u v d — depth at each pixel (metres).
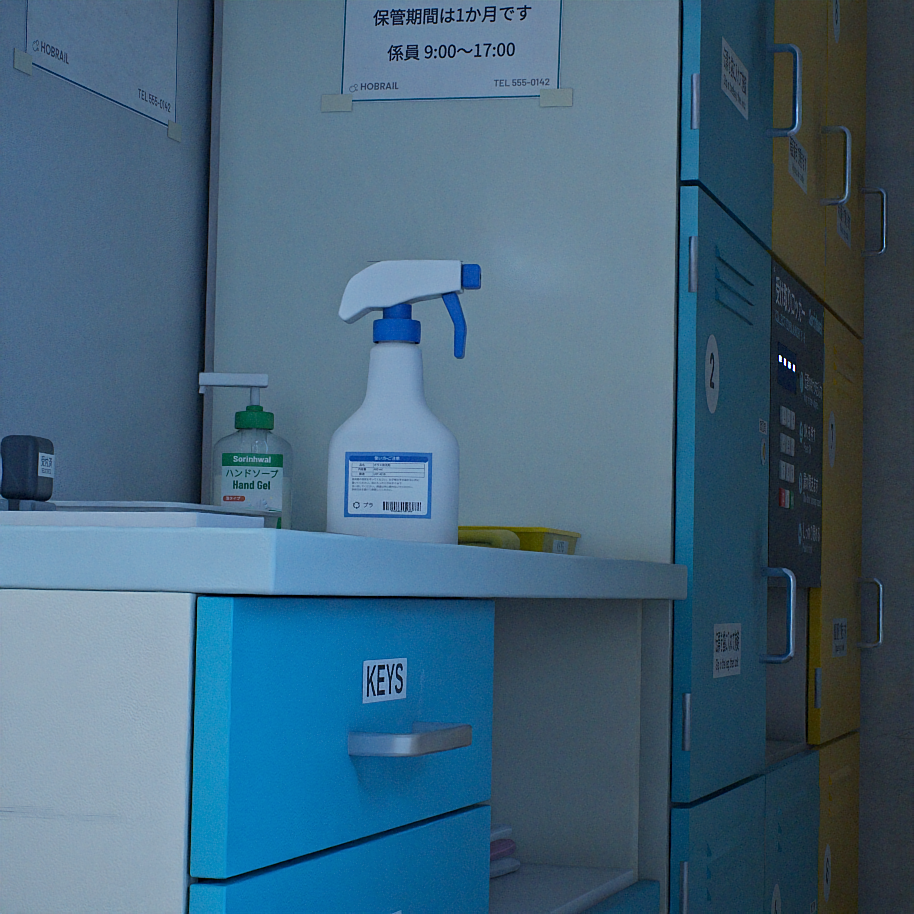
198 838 1.032
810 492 2.726
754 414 2.328
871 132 3.299
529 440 2.047
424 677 1.313
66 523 1.200
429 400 2.077
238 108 2.149
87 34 1.933
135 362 2.029
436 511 1.612
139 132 2.036
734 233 2.210
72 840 1.048
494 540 1.718
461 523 2.061
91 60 1.940
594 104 2.049
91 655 1.052
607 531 2.022
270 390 2.122
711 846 2.088
